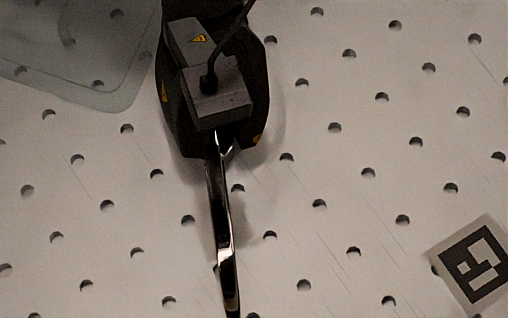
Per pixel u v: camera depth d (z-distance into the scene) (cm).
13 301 100.2
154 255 101.1
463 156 103.0
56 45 108.2
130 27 108.5
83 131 105.2
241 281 100.0
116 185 103.4
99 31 108.5
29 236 102.1
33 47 108.2
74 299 100.1
